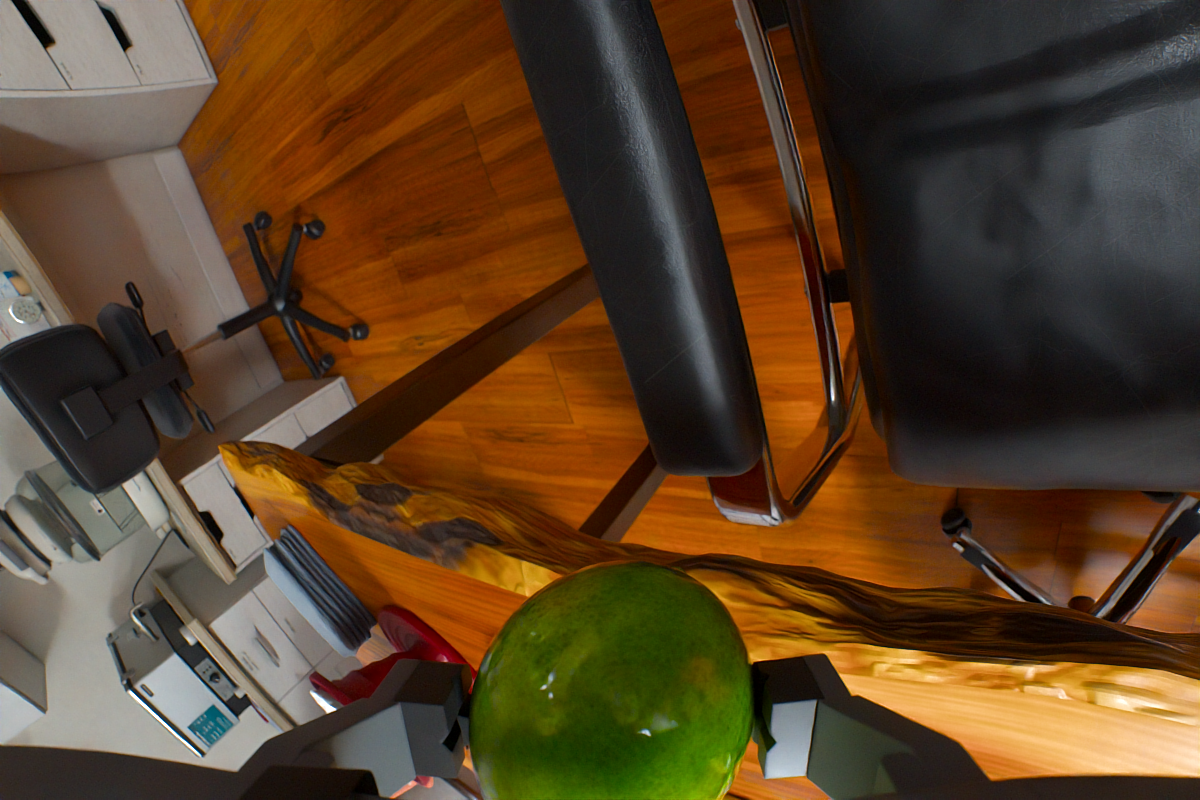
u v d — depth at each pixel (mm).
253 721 2001
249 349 2066
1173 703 112
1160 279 232
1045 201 248
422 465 1860
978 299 297
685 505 1268
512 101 963
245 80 1351
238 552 1532
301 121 1308
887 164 298
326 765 67
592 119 199
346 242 1462
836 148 335
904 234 308
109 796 50
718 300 226
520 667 84
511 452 1531
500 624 302
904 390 362
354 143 1244
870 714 74
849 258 395
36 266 1073
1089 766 133
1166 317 238
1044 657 131
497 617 299
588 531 915
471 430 1584
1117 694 118
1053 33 215
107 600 1598
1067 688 126
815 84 339
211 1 1256
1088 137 224
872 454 938
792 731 83
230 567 1505
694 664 81
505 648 90
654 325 234
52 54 1106
